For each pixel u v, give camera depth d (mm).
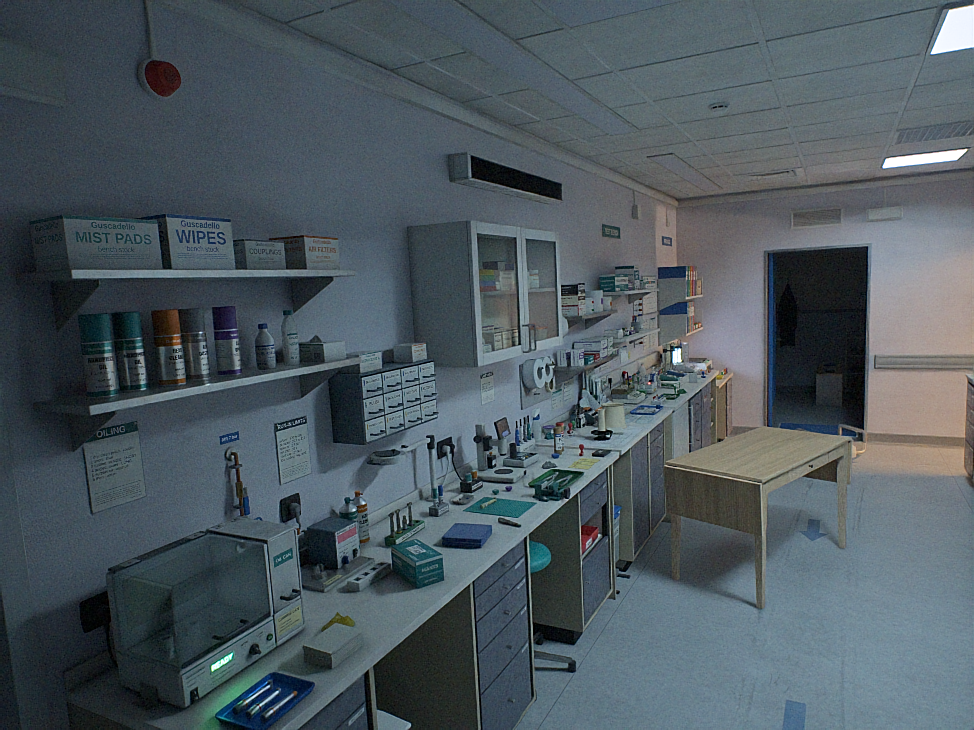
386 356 2805
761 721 2757
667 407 4949
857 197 6858
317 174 2419
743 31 2527
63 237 1468
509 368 3859
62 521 1639
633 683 3062
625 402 5113
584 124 3874
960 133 4664
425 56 2624
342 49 2503
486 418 3615
